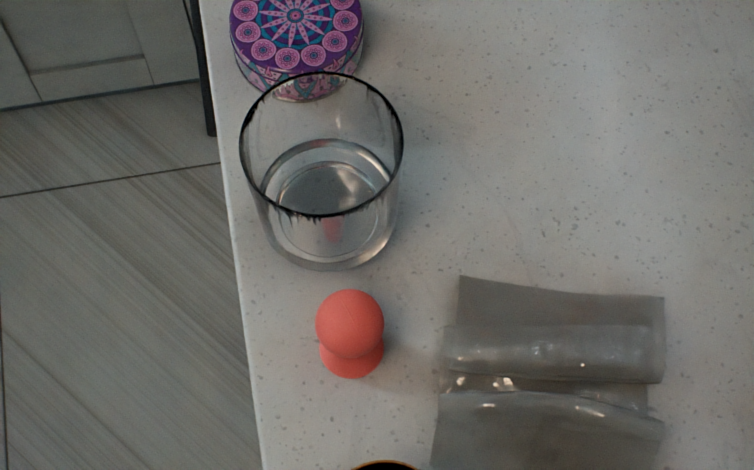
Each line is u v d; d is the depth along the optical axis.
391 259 0.676
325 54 0.691
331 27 0.699
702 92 0.718
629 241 0.679
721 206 0.687
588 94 0.718
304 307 0.665
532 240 0.680
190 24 1.554
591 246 0.678
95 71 1.595
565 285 0.669
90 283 1.655
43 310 1.640
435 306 0.665
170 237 1.681
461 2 0.745
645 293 0.666
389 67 0.727
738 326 0.658
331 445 0.634
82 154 1.735
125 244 1.678
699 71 0.723
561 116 0.712
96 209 1.700
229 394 1.588
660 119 0.710
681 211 0.686
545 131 0.708
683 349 0.653
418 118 0.713
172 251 1.673
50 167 1.727
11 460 1.556
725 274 0.670
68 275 1.660
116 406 1.584
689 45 0.731
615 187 0.693
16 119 1.760
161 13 1.500
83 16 1.491
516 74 0.724
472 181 0.695
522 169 0.698
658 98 0.716
